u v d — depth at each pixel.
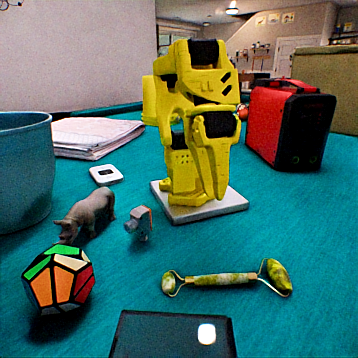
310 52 0.895
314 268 0.312
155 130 0.987
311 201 0.466
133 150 0.758
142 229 0.347
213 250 0.346
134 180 0.560
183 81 0.257
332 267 0.313
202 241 0.364
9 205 0.355
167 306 0.266
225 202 0.435
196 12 6.732
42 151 0.368
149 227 0.357
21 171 0.344
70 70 2.107
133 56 2.529
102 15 2.176
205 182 0.289
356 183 0.533
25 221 0.388
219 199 0.265
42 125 0.357
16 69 1.817
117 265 0.322
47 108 2.055
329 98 0.528
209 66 0.295
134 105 1.374
